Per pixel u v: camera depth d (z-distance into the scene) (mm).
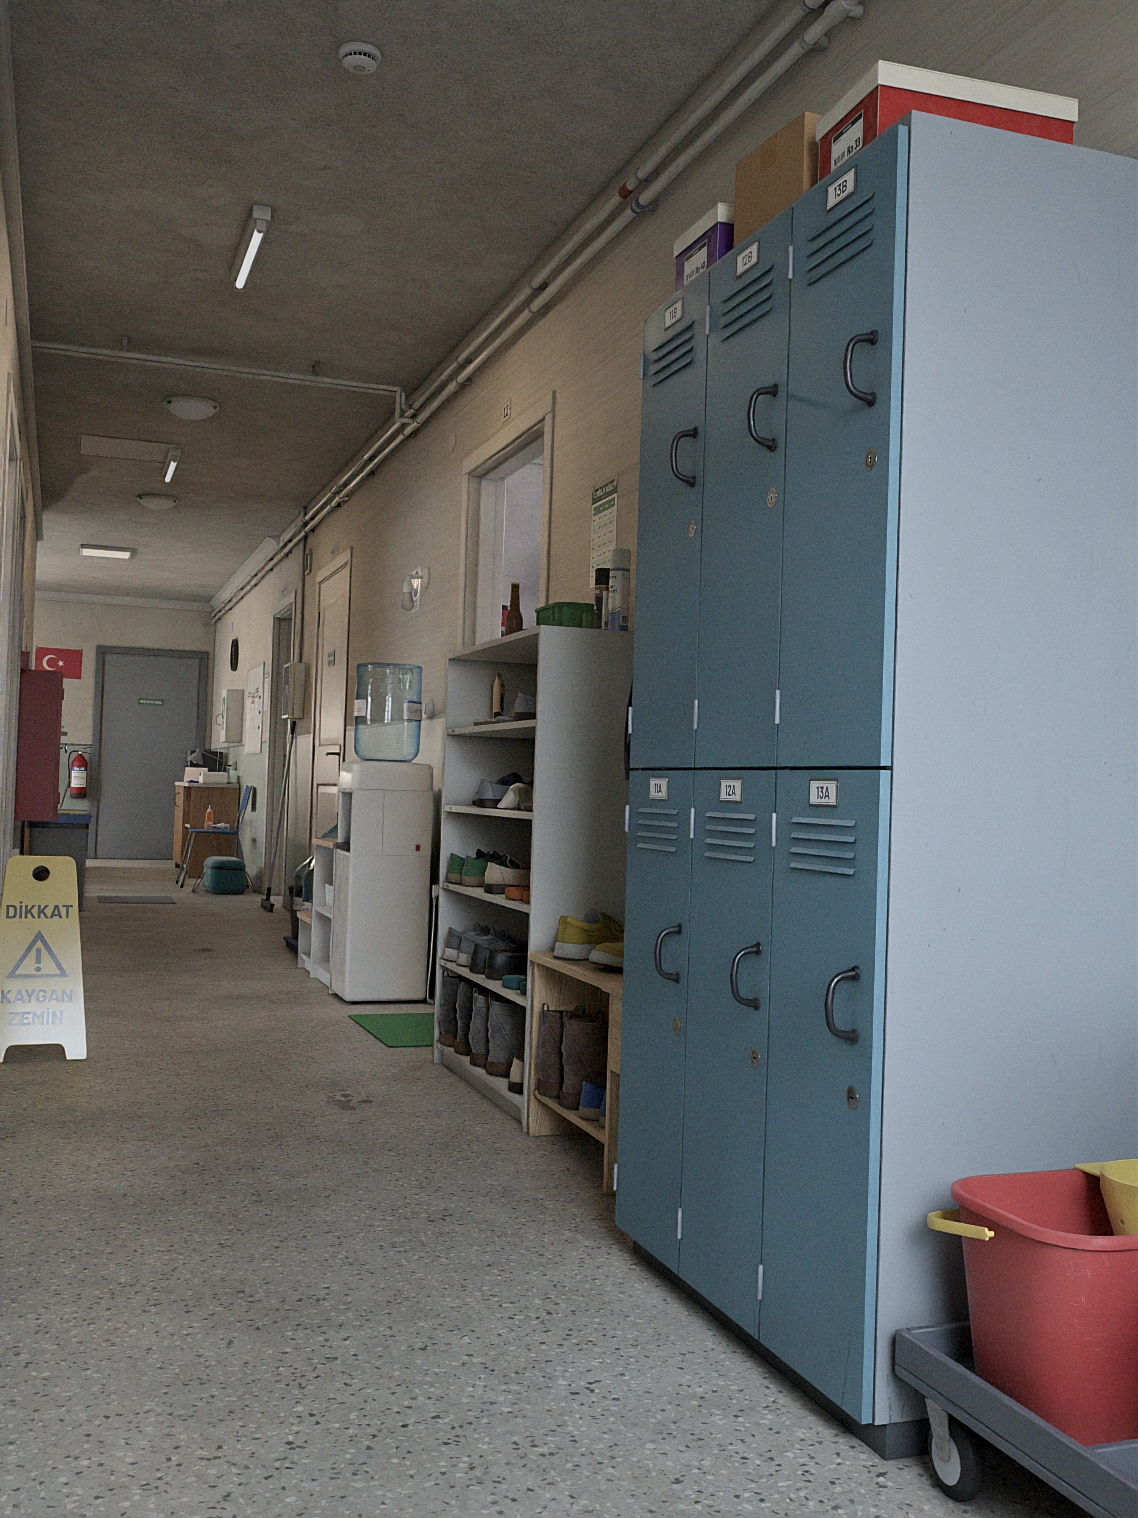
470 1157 3399
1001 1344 1724
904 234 1935
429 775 5773
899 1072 1916
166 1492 1760
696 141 3586
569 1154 3457
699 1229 2385
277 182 4424
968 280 1965
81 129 4102
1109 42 2239
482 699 4605
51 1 3425
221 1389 2063
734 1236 2263
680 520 2573
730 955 2315
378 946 5695
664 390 2666
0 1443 1874
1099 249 2039
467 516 5734
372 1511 1731
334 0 3381
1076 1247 1618
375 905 5693
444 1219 2907
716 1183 2331
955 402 1956
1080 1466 1540
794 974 2114
